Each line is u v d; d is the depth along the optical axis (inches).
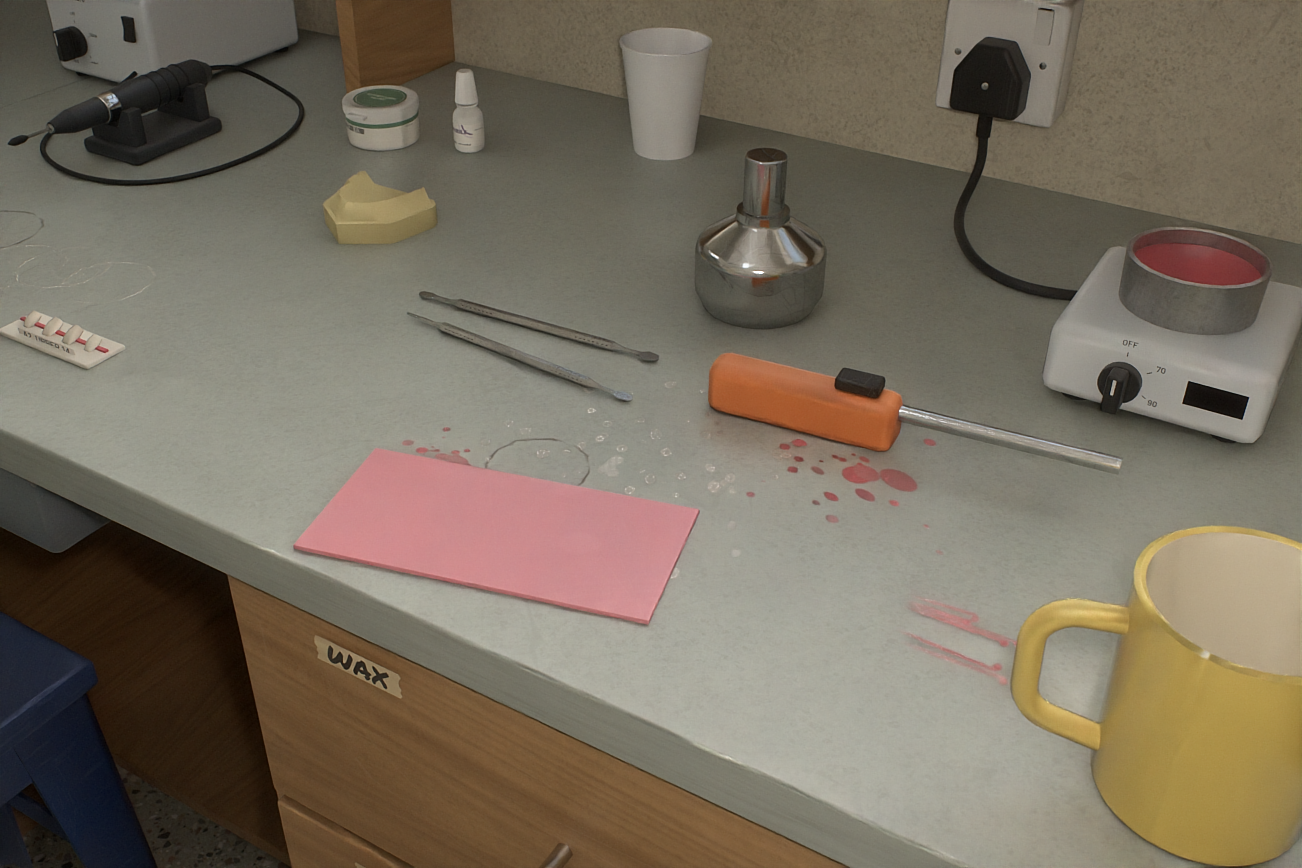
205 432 27.80
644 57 38.25
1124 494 26.07
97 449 27.26
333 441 27.53
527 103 44.28
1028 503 25.82
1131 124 36.43
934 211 37.17
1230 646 20.01
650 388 29.31
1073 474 26.63
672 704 21.31
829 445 27.47
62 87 45.45
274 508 25.61
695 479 26.45
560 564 24.07
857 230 36.12
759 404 27.75
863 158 40.38
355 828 28.58
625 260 34.56
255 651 27.17
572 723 22.05
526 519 25.18
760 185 30.38
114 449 27.27
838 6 39.26
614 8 43.36
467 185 38.59
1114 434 27.84
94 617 57.70
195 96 40.97
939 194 38.15
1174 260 28.49
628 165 39.87
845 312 32.25
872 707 21.26
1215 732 17.29
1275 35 33.50
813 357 30.45
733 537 24.90
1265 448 27.42
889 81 39.55
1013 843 19.04
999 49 34.98
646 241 35.51
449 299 32.37
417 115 41.11
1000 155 38.83
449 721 24.54
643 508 25.48
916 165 39.94
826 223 36.49
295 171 39.41
